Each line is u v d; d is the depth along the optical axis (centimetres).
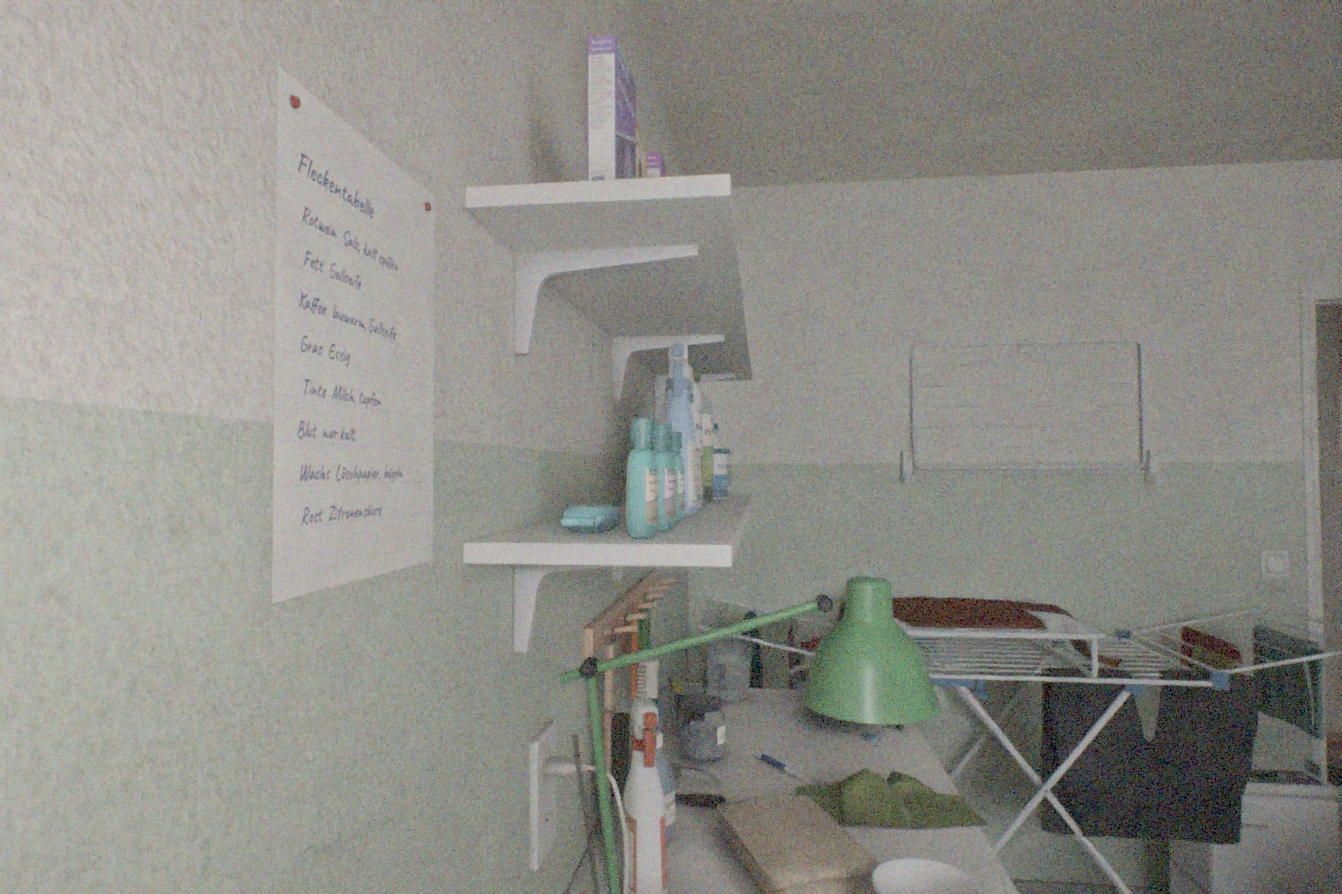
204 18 38.2
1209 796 202.6
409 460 59.7
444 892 66.0
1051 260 266.1
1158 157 254.1
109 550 32.5
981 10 172.7
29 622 28.9
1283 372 256.1
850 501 272.3
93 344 31.8
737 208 280.0
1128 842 258.2
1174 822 204.7
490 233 78.2
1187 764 204.3
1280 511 255.1
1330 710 407.1
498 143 80.7
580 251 84.4
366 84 53.8
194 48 37.5
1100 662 220.5
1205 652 219.4
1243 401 257.4
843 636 78.0
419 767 61.4
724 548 67.3
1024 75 201.2
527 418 90.0
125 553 33.3
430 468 63.5
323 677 48.1
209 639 38.3
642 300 109.9
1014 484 265.7
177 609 36.2
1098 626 261.1
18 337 28.6
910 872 102.7
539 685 94.2
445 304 67.0
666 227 77.0
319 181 47.8
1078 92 210.3
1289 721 215.5
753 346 278.0
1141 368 259.1
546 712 97.1
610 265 84.0
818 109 219.8
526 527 89.4
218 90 39.2
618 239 81.0
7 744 28.1
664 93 210.2
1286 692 216.3
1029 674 263.4
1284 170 257.7
